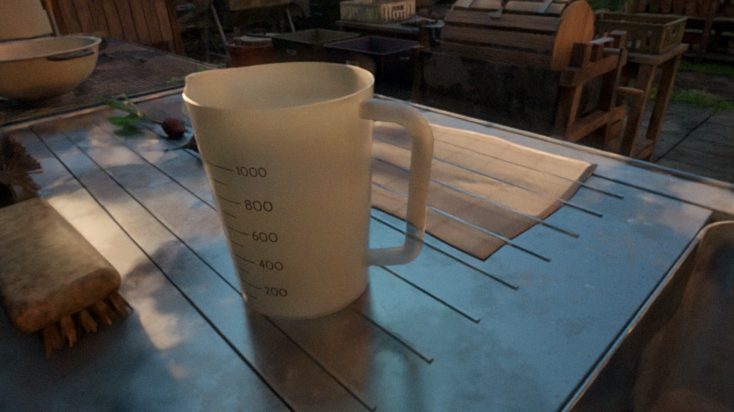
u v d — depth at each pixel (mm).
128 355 280
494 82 1834
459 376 261
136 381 262
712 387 453
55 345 285
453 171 499
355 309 312
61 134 658
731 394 442
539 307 308
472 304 313
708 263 404
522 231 390
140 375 266
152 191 483
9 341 293
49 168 543
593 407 272
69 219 432
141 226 420
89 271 283
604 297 315
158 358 277
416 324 298
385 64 2315
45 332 278
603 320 295
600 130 2007
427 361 271
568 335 285
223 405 247
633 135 2050
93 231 411
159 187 491
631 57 1933
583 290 322
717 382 448
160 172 526
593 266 345
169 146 598
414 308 312
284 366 272
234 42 3196
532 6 1740
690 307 422
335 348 283
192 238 399
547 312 304
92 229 415
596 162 504
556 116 1746
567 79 1602
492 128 610
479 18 1865
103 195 479
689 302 418
